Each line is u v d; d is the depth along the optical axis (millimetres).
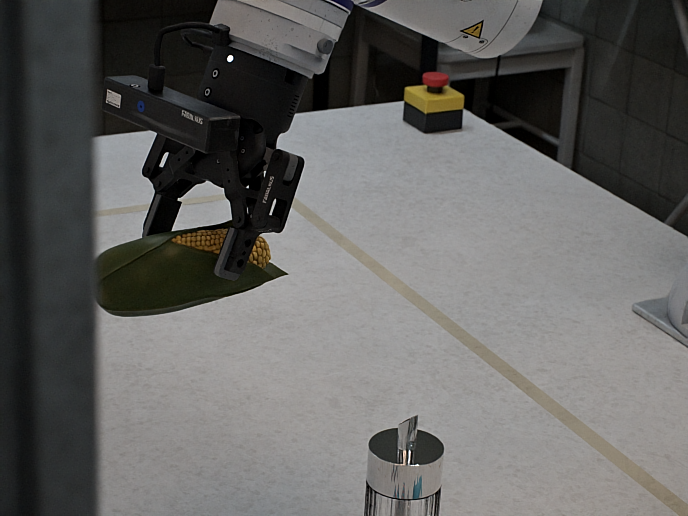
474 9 1287
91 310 337
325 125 2523
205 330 1846
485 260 2068
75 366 340
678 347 1863
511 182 2331
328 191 2264
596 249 2118
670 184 3899
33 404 339
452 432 1658
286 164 1206
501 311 1930
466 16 1290
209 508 1506
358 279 1995
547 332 1883
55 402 341
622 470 1603
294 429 1648
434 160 2400
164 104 1182
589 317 1926
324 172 2333
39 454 344
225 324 1863
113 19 3996
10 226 331
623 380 1781
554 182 2339
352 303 1931
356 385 1741
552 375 1784
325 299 1937
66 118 318
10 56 315
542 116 4322
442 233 2143
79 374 341
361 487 1552
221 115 1162
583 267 2062
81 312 336
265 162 1236
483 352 1827
